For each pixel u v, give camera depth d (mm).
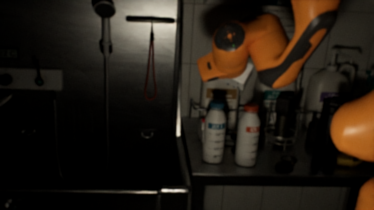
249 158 1223
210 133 1213
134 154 1696
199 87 1639
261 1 1527
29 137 1634
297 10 699
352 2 1569
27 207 997
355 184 1232
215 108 1197
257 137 1213
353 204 1801
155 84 1551
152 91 1608
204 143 1242
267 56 833
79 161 1687
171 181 1584
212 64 961
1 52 1503
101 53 1542
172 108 1640
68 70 1554
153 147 1691
